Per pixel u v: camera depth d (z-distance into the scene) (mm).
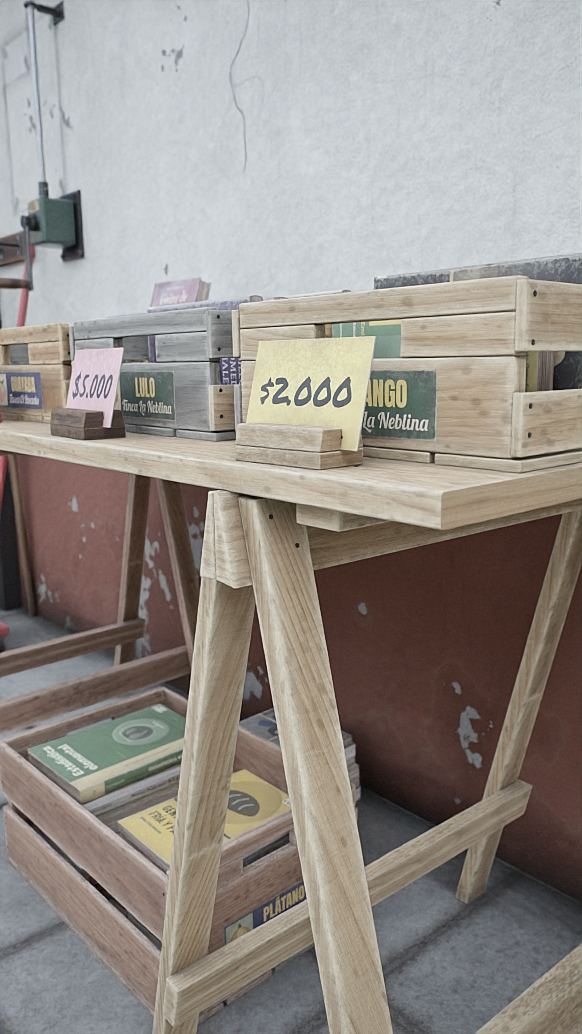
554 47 1123
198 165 1768
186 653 1799
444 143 1280
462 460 574
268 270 1640
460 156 1261
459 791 1432
